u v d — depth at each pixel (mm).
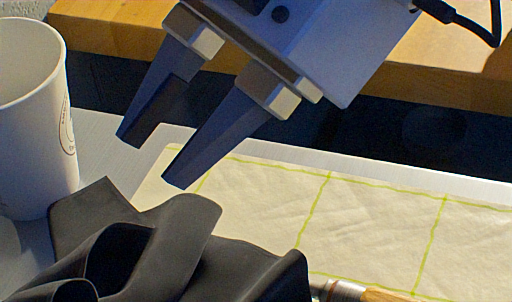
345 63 347
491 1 336
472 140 1618
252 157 660
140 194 645
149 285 546
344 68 348
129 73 984
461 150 1604
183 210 593
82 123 704
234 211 625
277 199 629
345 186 631
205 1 339
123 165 668
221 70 786
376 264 582
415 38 737
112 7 808
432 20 752
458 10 758
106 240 579
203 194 639
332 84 349
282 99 343
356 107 1707
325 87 347
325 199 625
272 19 323
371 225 605
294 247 598
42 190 619
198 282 575
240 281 565
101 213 632
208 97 1195
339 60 343
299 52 322
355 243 595
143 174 659
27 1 791
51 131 593
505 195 613
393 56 724
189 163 349
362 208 616
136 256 584
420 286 567
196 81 1151
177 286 559
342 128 1671
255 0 320
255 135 1387
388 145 1630
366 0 332
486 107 718
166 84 363
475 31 319
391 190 625
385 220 607
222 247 585
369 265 582
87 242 566
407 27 362
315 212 617
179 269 563
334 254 591
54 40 604
